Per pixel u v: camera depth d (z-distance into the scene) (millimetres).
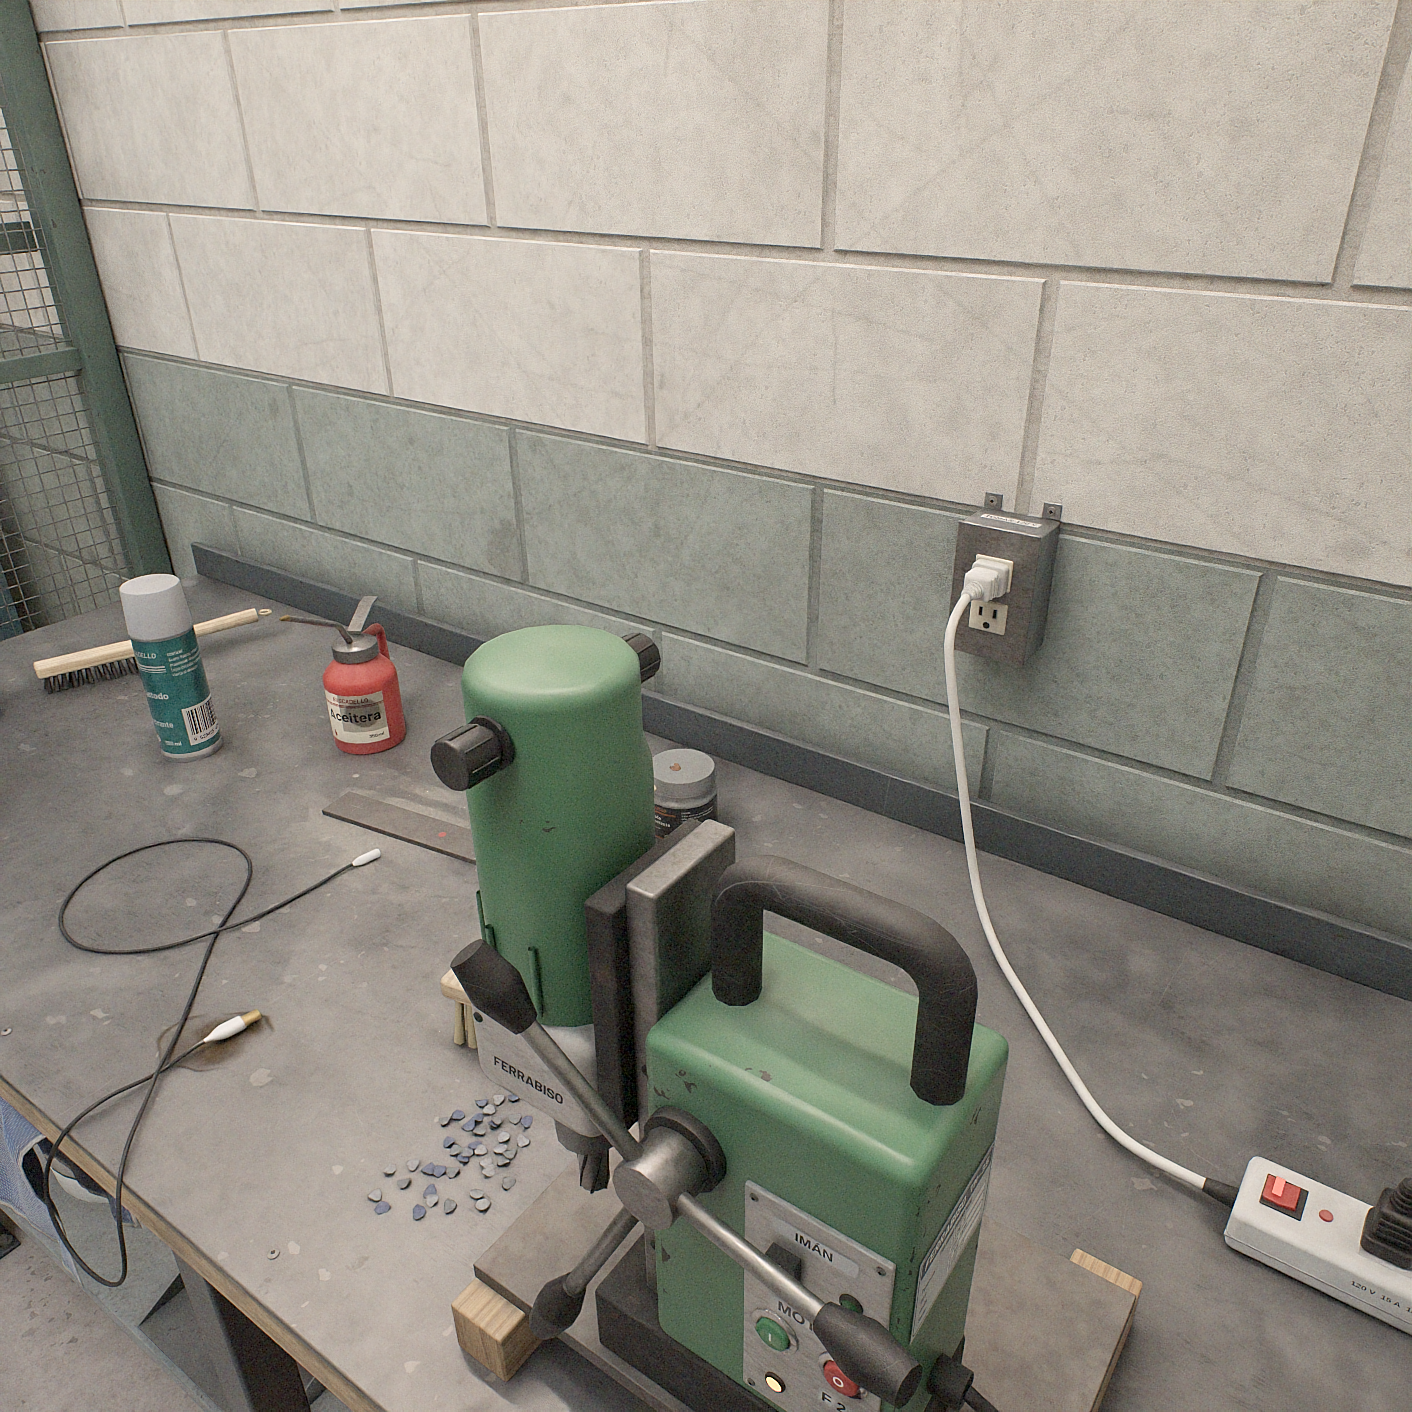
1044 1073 842
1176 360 844
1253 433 833
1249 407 828
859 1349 383
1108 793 1021
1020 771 1066
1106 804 1027
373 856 1083
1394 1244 661
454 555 1423
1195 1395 634
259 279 1429
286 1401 1021
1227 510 865
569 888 483
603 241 1105
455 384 1300
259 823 1145
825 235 969
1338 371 786
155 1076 838
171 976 946
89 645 1526
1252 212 778
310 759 1255
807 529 1097
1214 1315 675
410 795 1188
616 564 1265
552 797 463
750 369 1062
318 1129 804
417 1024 894
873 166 918
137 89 1419
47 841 1122
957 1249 485
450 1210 742
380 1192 754
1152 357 853
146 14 1354
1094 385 886
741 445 1103
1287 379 806
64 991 932
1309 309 782
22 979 945
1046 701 1021
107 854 1101
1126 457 894
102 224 1581
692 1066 459
